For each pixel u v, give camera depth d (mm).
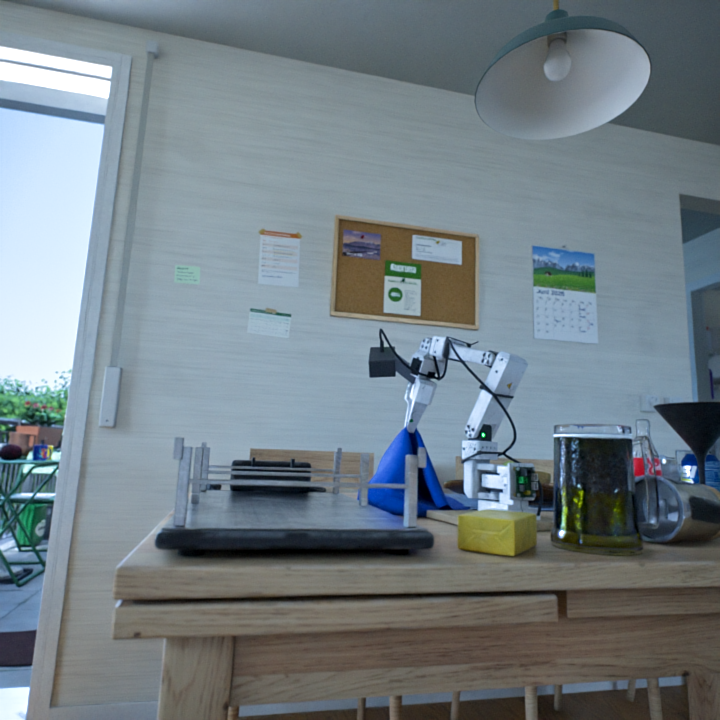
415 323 2078
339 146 2136
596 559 549
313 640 515
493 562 512
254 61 2108
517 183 2307
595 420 2213
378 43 2049
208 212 1970
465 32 1979
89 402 1775
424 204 2185
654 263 2412
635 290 2364
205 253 1943
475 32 1978
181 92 2018
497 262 2222
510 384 830
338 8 1894
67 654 1648
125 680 1673
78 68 1972
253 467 910
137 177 1899
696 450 815
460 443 2058
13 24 1911
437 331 2110
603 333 2289
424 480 1021
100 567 1706
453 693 1755
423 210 2179
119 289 1825
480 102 1207
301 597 476
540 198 2323
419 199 2183
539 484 778
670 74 2152
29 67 1960
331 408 1962
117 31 1997
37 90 2105
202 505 671
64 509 1698
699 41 1979
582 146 2420
